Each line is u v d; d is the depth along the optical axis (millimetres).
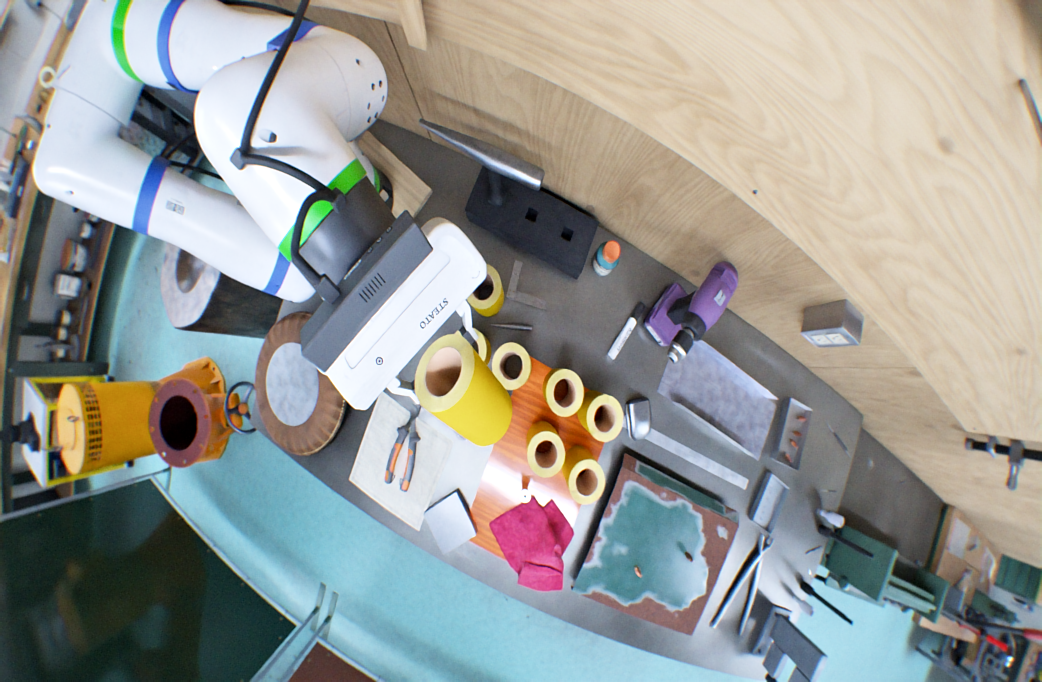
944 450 557
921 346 356
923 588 671
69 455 761
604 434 638
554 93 456
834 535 689
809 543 749
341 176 236
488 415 375
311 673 1226
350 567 1601
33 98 767
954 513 780
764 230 457
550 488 749
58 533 714
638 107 377
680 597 700
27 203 762
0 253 684
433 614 1597
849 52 169
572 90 408
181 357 1629
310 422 693
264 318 1138
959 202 172
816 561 747
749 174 362
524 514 736
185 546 1286
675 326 704
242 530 1600
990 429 329
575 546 748
